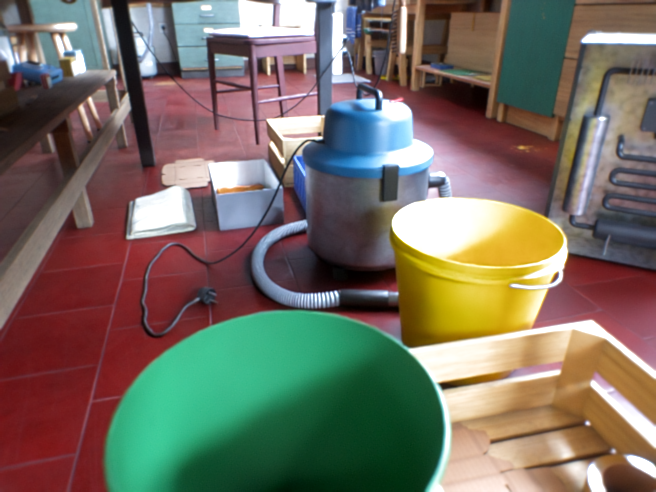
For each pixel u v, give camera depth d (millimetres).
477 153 2074
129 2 1765
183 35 4217
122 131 2169
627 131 1132
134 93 1802
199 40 4266
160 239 1322
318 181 1036
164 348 895
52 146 2145
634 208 1190
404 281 769
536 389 721
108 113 2952
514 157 2014
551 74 2188
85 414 751
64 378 825
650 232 1130
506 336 662
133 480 368
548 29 2172
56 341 917
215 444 493
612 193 1149
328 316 470
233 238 1324
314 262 1194
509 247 877
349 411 501
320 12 1843
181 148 2190
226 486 519
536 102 2308
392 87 3823
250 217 1380
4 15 4235
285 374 502
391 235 787
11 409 761
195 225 1381
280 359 495
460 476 633
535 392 723
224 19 4244
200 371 456
